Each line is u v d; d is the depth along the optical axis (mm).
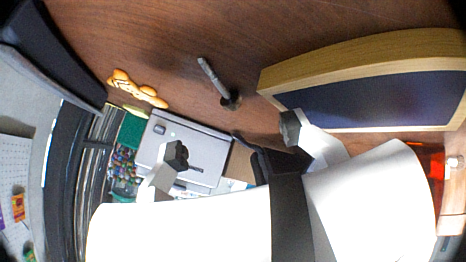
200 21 75
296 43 73
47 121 341
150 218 59
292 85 82
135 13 70
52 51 75
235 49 93
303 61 76
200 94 182
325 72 62
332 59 61
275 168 251
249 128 261
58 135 365
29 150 226
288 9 54
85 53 126
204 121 303
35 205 238
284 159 292
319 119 110
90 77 181
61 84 119
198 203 61
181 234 53
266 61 96
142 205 66
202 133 309
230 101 140
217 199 60
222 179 3276
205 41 92
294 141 91
